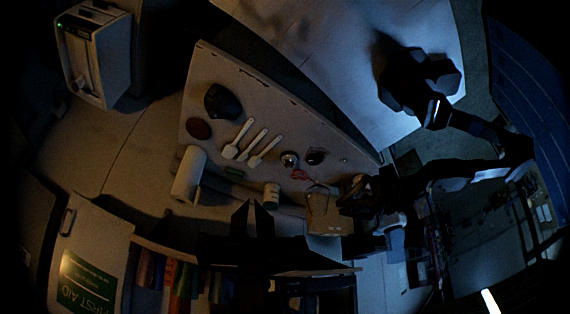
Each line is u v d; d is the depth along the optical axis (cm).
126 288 31.1
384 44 32.8
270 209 87.9
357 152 68.7
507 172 15.0
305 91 63.8
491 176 18.0
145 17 41.4
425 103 30.8
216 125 58.3
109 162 49.5
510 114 71.7
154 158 67.5
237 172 79.7
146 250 29.2
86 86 36.3
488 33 55.0
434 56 31.4
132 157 59.3
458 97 39.0
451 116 27.2
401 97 36.9
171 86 89.8
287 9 29.0
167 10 54.3
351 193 28.0
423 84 31.5
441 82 32.1
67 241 18.4
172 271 45.0
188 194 56.8
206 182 79.8
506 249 404.2
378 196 24.4
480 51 75.7
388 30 29.8
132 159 59.0
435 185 24.5
